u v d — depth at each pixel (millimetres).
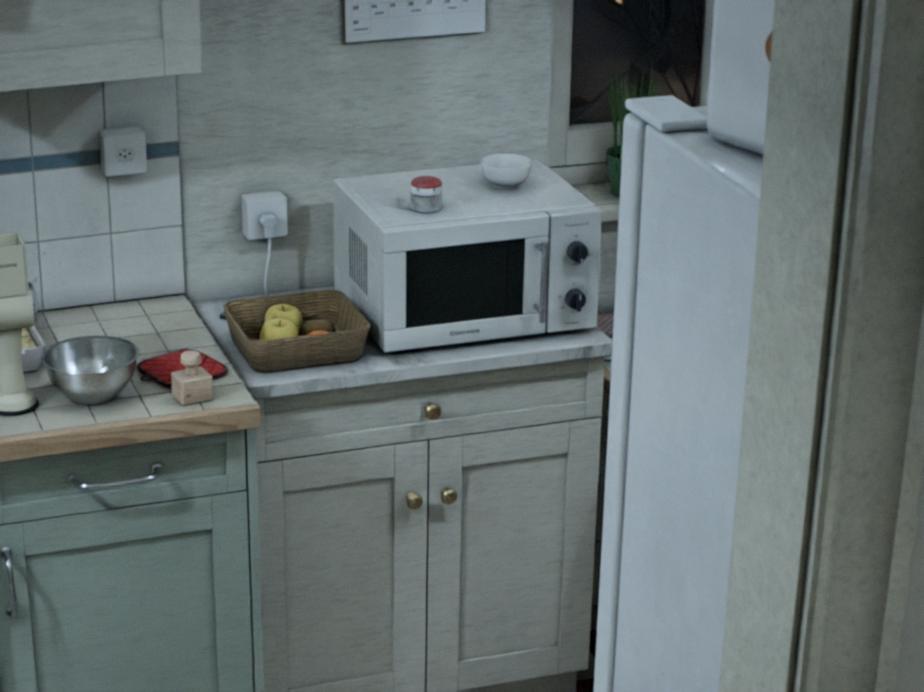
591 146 4785
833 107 1598
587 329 4386
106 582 4141
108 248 4415
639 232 2421
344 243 4397
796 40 1635
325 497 4346
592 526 4560
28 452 3912
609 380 4486
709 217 2224
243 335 4171
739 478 1862
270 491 4293
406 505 4401
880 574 1786
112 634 4200
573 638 4685
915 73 1572
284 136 4417
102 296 4462
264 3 4267
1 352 3944
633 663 2622
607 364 4561
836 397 1689
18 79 3864
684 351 2338
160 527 4109
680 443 2387
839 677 1832
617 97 4677
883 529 1765
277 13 4285
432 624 4560
